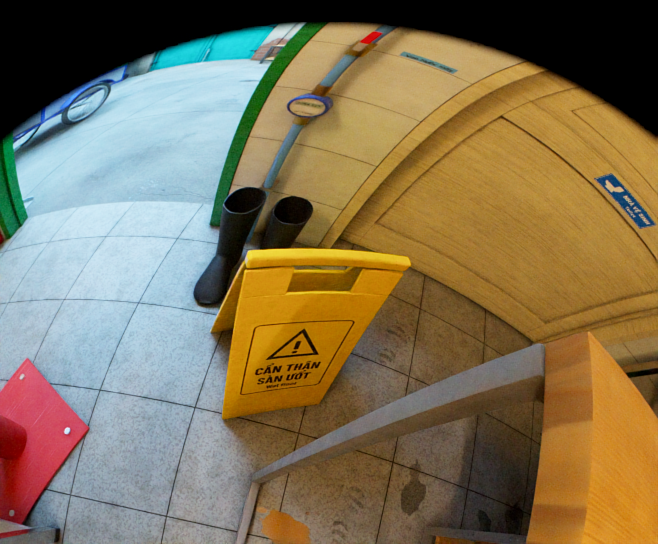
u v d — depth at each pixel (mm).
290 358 794
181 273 908
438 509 1259
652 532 160
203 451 1005
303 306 610
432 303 1201
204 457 1007
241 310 572
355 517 1164
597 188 331
